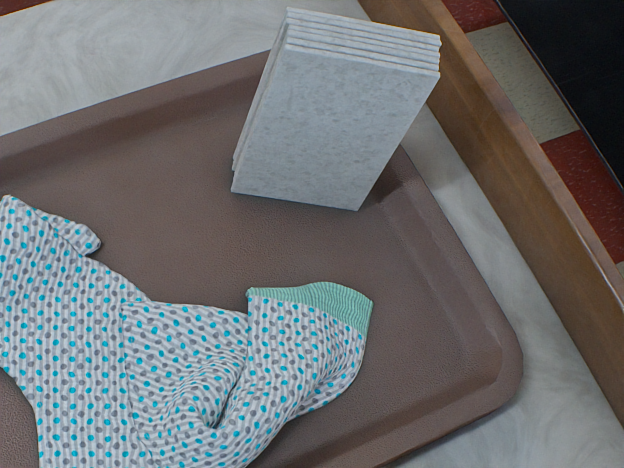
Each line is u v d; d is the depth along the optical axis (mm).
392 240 694
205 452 590
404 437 632
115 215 667
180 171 685
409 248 694
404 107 576
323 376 625
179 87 686
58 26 727
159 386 625
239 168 656
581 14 1916
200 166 689
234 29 750
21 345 623
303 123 601
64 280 639
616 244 2034
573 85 1850
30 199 661
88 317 637
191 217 675
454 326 681
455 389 661
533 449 681
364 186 664
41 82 709
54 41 722
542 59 1858
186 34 742
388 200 700
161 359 628
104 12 737
